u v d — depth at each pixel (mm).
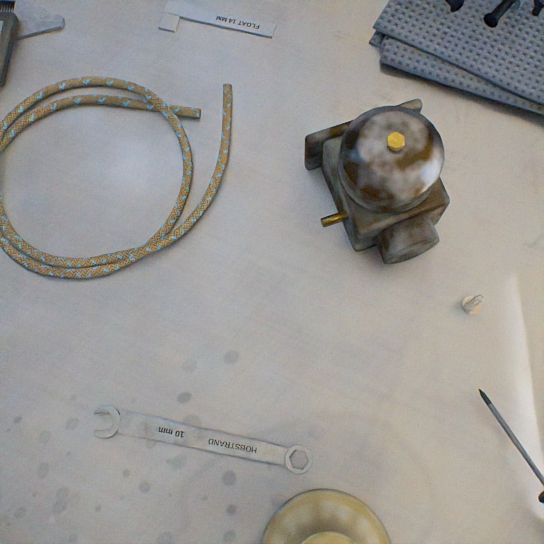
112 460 411
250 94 485
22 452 414
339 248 448
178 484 406
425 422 412
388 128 382
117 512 402
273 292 440
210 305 439
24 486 408
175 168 469
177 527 399
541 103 460
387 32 482
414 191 378
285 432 413
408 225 406
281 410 417
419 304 435
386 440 410
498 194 456
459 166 463
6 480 410
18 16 506
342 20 501
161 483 406
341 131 424
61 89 486
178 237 446
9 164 474
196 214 450
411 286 438
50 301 443
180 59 495
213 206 460
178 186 465
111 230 457
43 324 438
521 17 484
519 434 409
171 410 419
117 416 416
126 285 445
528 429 409
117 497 405
